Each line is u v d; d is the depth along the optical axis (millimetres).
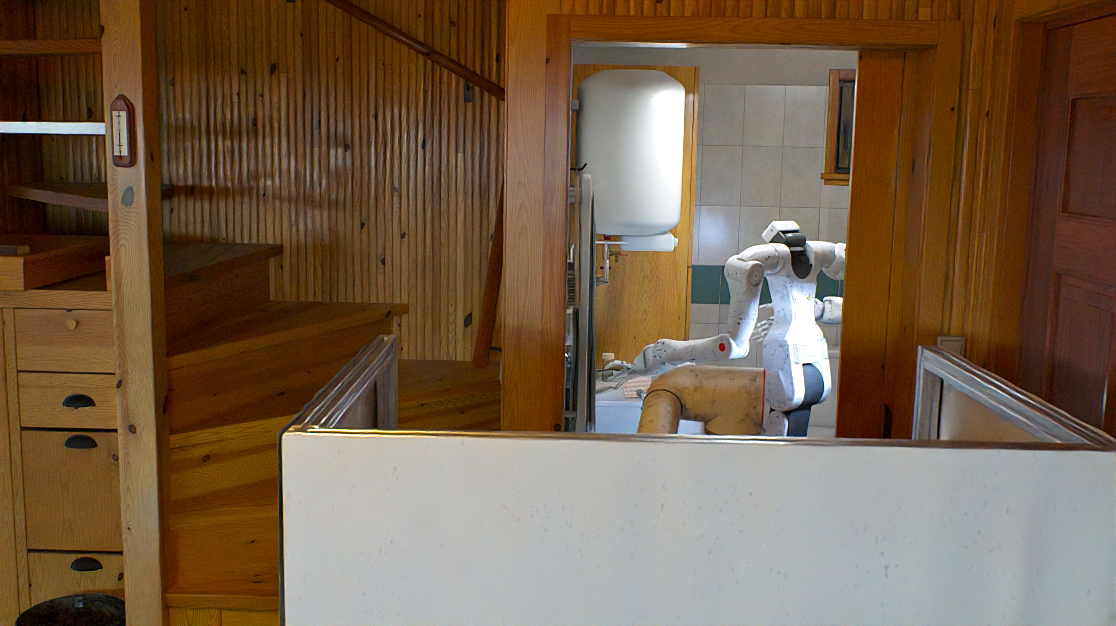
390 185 4357
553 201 2615
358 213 4377
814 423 5473
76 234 4424
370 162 4345
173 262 3682
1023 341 2440
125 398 3126
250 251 4086
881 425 2840
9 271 3284
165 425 3216
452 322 4433
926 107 2599
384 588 1579
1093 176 2130
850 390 2828
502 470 1551
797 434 3836
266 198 4379
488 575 1576
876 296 2790
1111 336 2051
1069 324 2220
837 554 1566
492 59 4272
